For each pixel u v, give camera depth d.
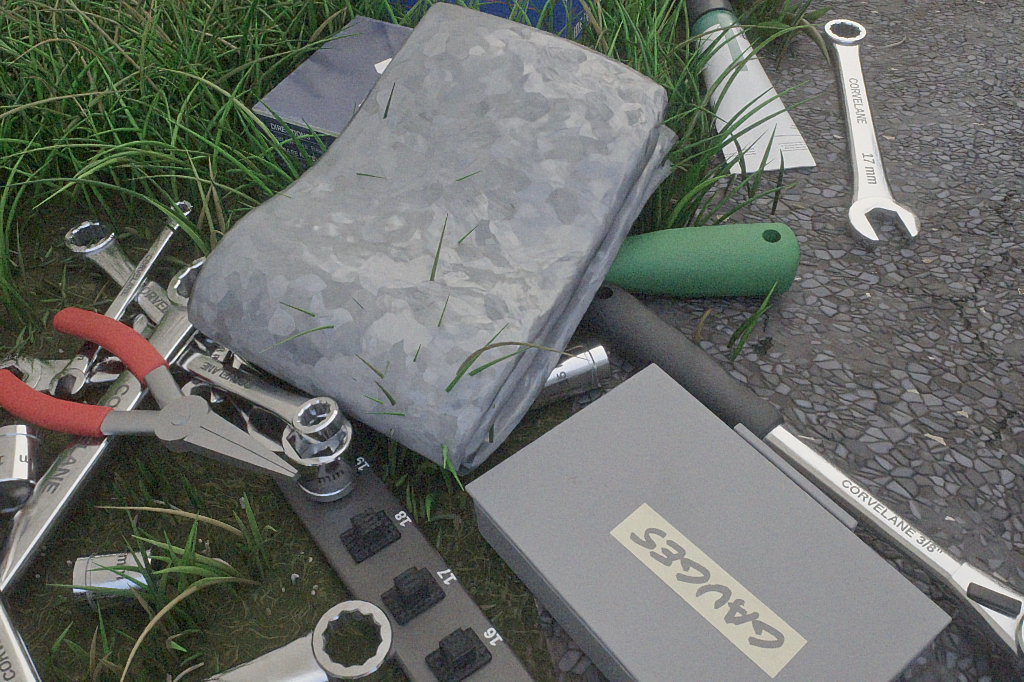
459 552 0.383
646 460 0.371
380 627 0.341
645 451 0.374
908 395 0.429
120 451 0.419
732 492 0.360
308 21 0.606
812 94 0.588
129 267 0.479
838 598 0.331
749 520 0.352
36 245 0.505
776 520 0.352
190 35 0.535
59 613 0.367
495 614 0.365
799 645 0.319
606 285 0.452
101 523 0.386
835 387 0.432
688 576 0.337
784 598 0.331
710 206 0.519
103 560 0.355
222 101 0.545
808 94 0.588
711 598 0.332
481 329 0.370
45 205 0.534
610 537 0.349
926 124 0.566
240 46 0.567
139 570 0.341
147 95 0.500
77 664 0.353
